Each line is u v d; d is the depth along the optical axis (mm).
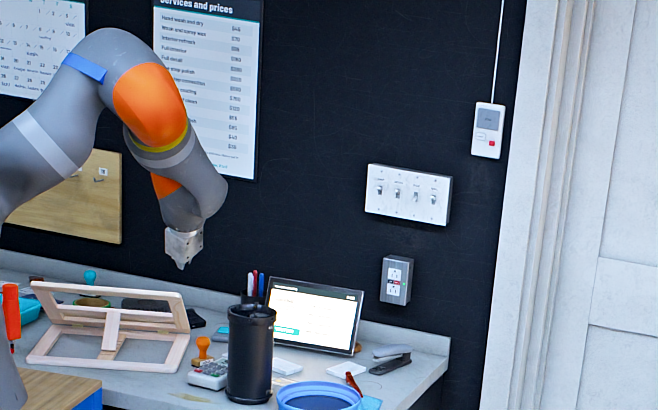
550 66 2680
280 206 2946
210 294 3052
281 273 3006
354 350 2894
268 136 2893
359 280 2965
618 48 2784
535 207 2803
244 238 2996
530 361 3023
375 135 2833
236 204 2970
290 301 2853
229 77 2858
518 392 2991
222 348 2805
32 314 2789
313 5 2762
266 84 2850
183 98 2902
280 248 2984
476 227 2853
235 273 3034
